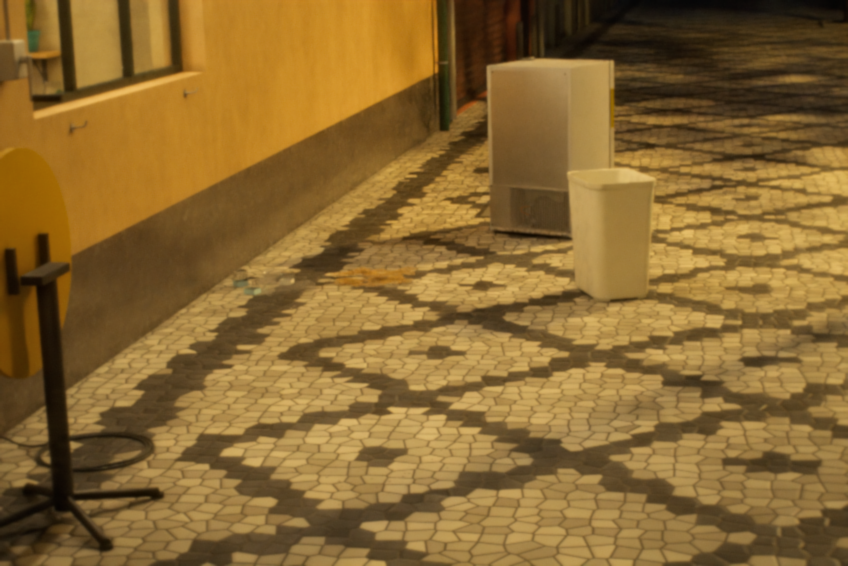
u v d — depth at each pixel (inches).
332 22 359.79
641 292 258.27
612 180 267.78
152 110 246.55
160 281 250.86
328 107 356.93
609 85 316.41
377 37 406.91
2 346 156.47
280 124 318.21
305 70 336.89
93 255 223.93
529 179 312.18
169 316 255.13
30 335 162.80
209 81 273.84
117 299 233.02
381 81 412.23
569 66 305.47
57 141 211.38
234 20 287.51
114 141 231.24
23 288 161.05
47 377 162.42
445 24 483.20
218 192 279.37
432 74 484.78
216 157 278.07
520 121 310.81
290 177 326.02
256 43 301.24
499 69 311.24
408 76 447.68
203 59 271.74
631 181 265.87
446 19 483.45
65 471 164.68
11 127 197.64
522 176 312.95
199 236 269.42
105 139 227.85
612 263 255.74
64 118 213.56
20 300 160.39
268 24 309.08
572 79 303.25
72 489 165.72
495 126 314.25
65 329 214.60
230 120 285.78
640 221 255.00
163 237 252.01
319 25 348.21
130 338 238.33
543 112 307.52
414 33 455.76
